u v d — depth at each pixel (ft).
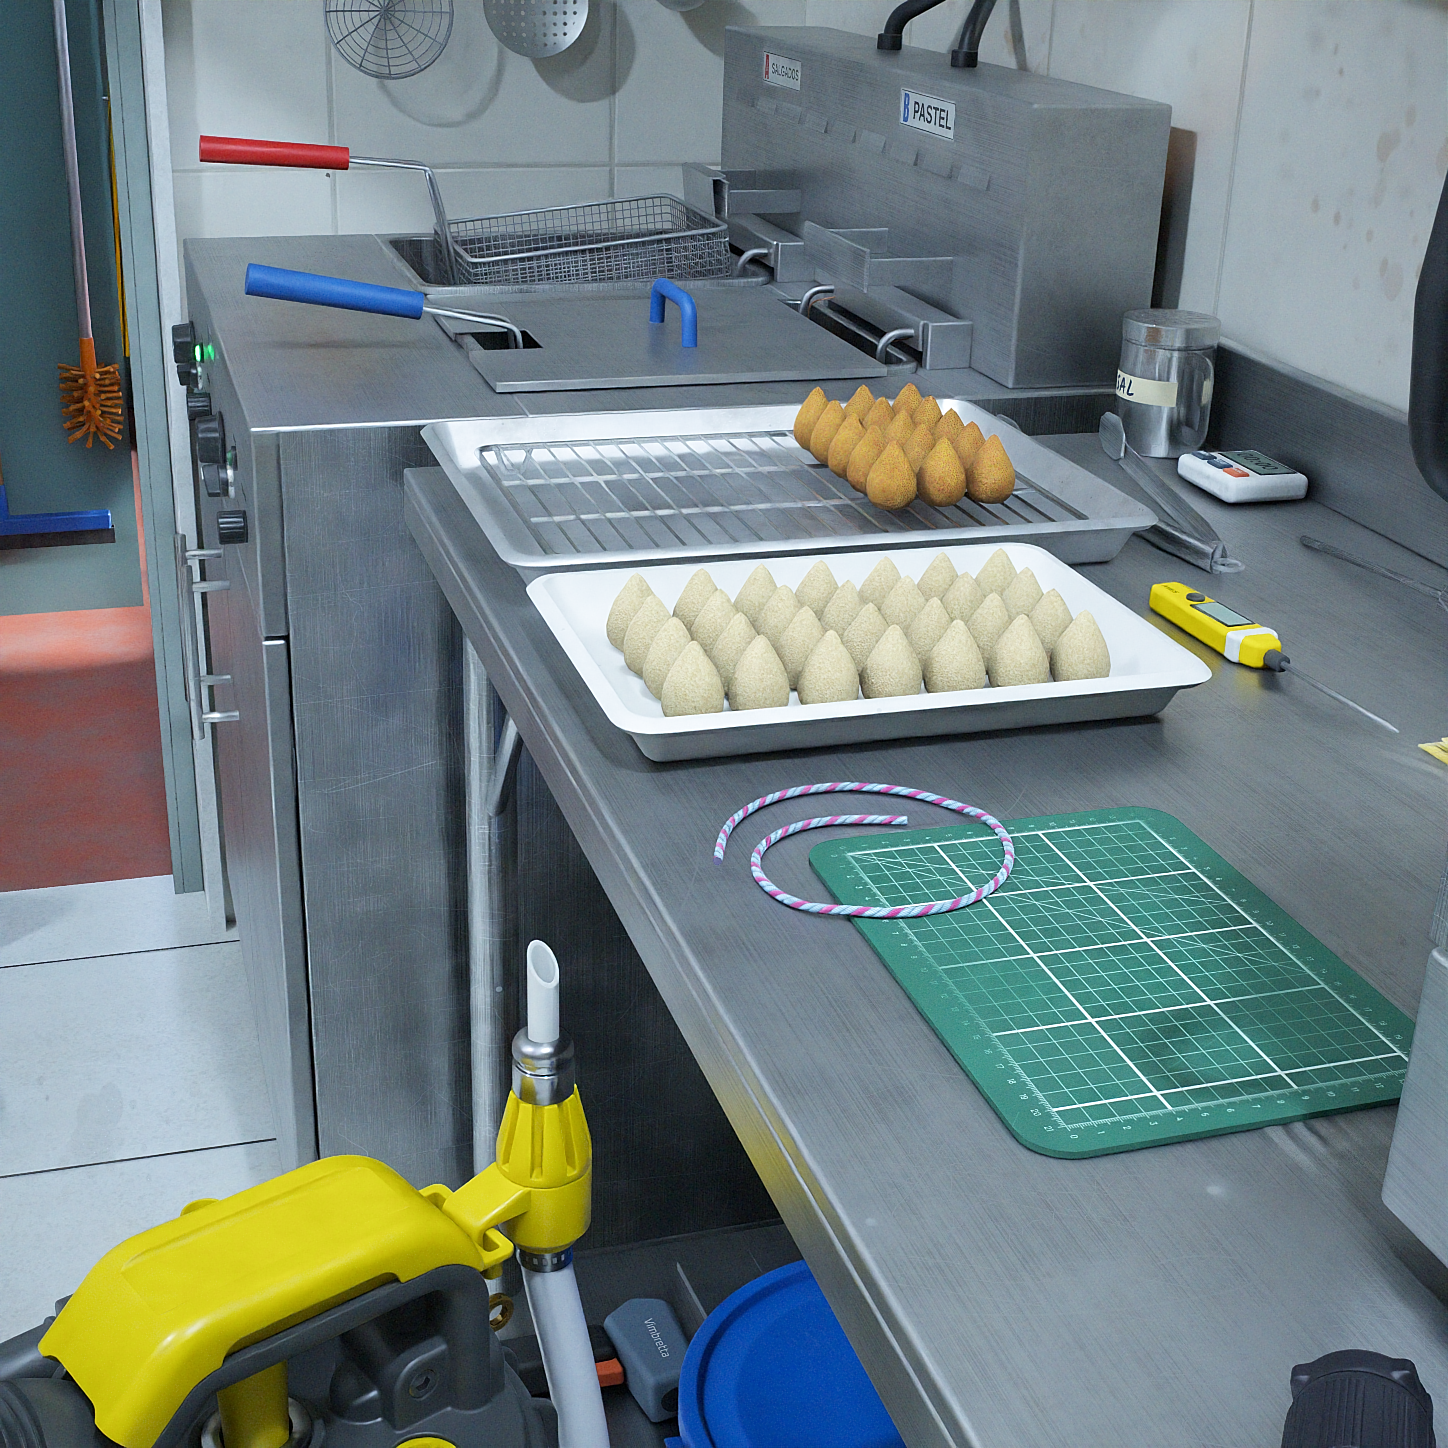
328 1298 2.748
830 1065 2.340
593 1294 5.351
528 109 7.575
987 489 4.142
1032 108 4.924
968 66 5.809
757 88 6.866
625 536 4.135
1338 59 4.515
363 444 4.712
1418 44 4.239
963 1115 2.253
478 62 7.453
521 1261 3.138
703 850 2.843
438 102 7.466
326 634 4.867
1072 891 2.739
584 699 3.345
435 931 5.273
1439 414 1.641
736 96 7.063
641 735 3.019
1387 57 4.344
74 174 10.769
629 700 3.321
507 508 4.289
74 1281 6.317
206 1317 2.611
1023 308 5.119
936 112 5.462
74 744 10.140
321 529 4.762
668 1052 5.644
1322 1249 2.046
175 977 8.065
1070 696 3.206
